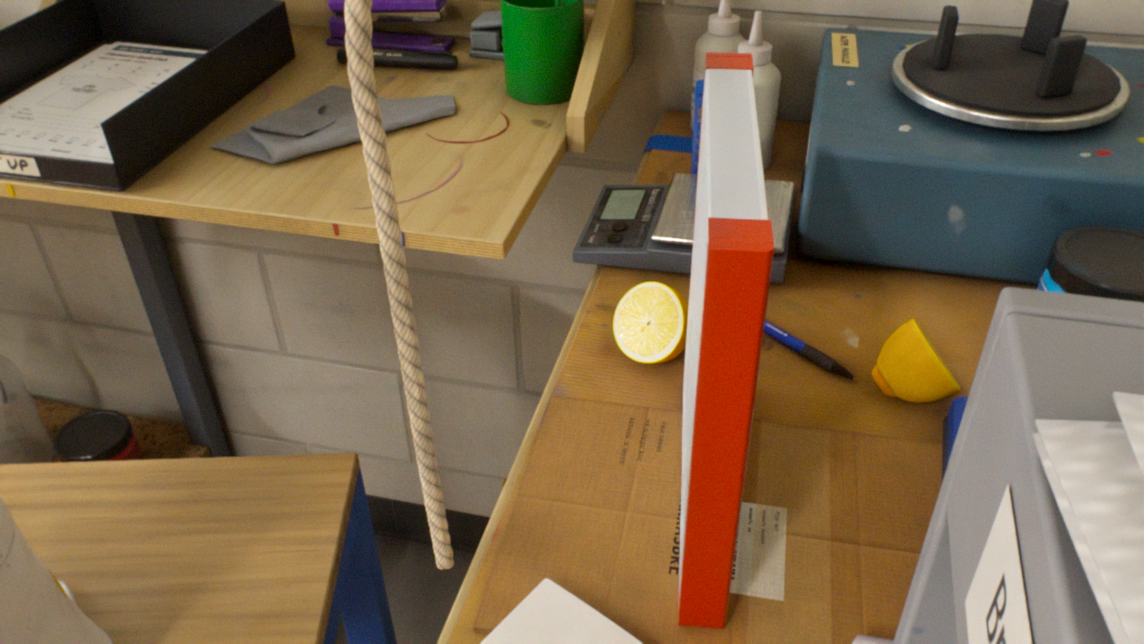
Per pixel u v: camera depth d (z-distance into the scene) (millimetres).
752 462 665
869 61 945
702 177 531
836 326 795
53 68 1086
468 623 568
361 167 886
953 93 825
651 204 920
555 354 1428
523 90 986
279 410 1661
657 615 565
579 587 582
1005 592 171
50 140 929
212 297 1538
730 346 434
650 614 566
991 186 778
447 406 1551
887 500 634
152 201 846
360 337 1508
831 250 848
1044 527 156
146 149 878
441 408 1557
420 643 1603
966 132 815
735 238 410
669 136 1083
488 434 1566
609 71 1003
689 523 506
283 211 823
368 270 1423
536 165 883
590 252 865
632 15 1084
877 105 862
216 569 696
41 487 765
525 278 1359
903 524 618
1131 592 136
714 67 563
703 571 528
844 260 852
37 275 1612
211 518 736
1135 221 765
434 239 793
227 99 990
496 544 615
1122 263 706
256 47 1029
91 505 748
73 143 923
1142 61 933
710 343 434
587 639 534
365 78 424
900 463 661
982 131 816
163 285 1485
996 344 209
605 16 973
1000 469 189
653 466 663
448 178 865
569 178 1245
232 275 1498
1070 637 139
